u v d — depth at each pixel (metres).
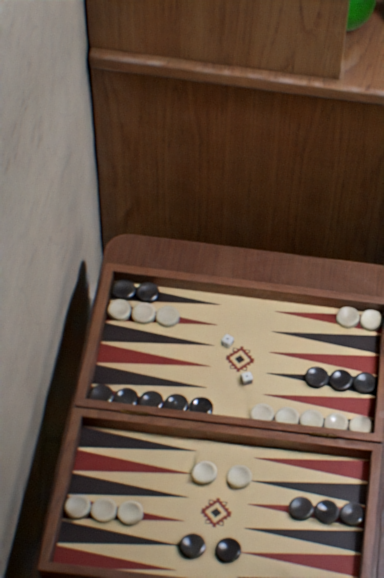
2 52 1.376
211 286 1.897
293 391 1.841
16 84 1.453
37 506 1.884
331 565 1.719
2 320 1.527
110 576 1.660
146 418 1.774
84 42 1.802
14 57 1.429
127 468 1.759
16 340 1.613
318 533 1.739
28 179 1.569
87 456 1.762
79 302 2.016
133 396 1.805
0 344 1.532
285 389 1.841
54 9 1.594
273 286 1.898
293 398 1.836
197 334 1.872
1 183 1.442
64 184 1.787
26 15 1.459
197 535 1.712
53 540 1.676
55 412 1.932
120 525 1.718
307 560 1.719
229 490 1.757
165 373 1.836
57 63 1.648
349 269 1.960
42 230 1.684
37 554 1.696
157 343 1.858
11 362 1.601
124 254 1.935
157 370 1.837
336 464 1.792
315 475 1.780
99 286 1.903
